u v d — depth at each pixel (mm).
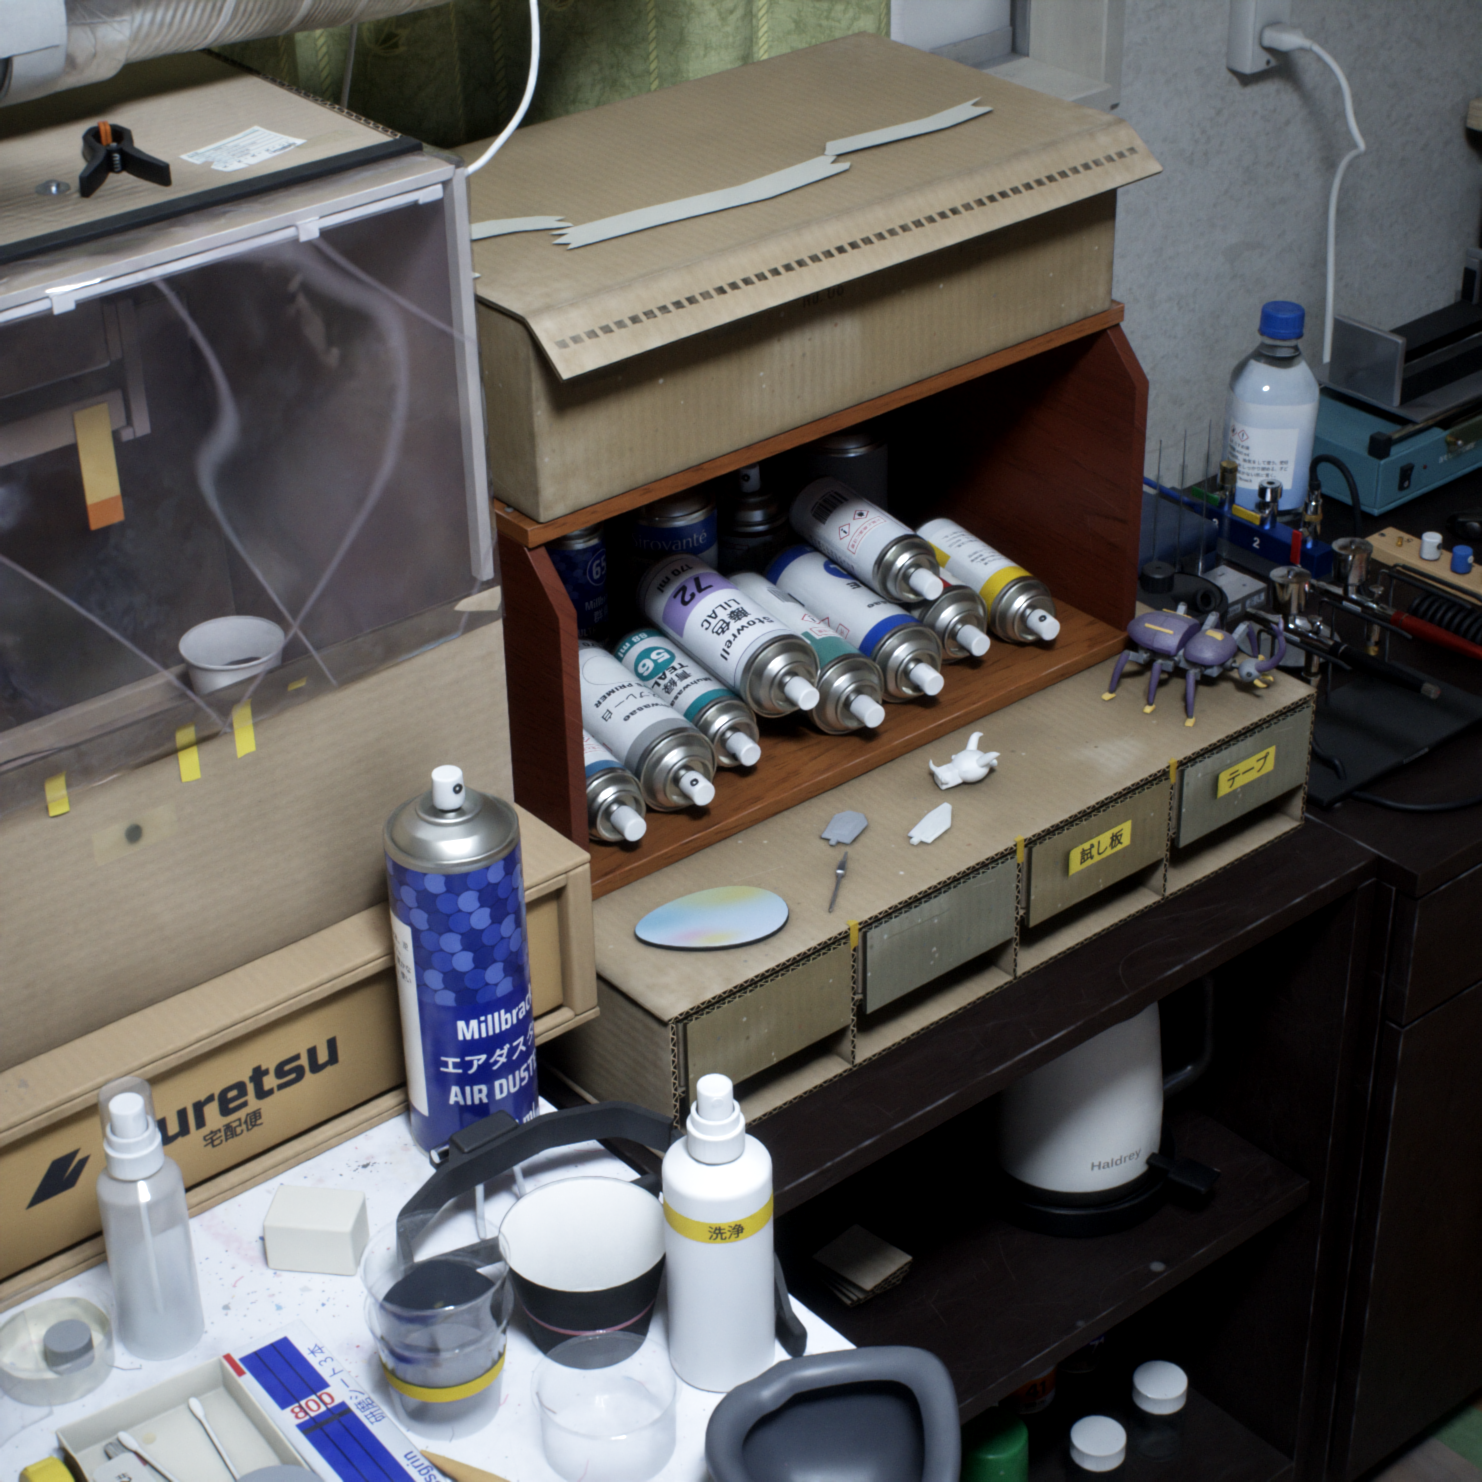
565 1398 1317
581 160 1686
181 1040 1389
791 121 1737
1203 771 1795
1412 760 1961
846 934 1642
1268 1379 2131
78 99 1428
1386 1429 2146
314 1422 1310
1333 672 2076
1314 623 1899
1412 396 2289
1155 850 1795
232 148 1363
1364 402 2341
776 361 1622
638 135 1720
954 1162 2037
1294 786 1869
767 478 1991
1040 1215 1961
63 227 1280
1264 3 2342
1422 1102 1979
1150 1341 2231
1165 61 2328
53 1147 1374
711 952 1616
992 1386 1848
